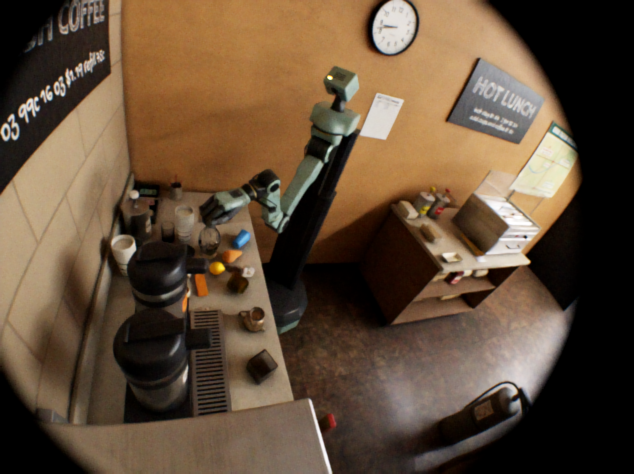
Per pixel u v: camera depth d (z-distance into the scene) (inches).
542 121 79.14
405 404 73.09
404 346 88.35
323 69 56.28
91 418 29.45
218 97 55.66
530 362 92.30
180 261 28.35
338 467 58.11
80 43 25.82
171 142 59.86
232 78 53.71
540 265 139.10
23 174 19.51
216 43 48.64
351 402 71.00
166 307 29.36
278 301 78.93
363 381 76.32
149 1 41.26
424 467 60.10
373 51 55.53
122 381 33.87
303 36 50.98
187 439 11.50
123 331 21.35
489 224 76.89
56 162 25.43
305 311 90.67
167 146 60.26
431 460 61.67
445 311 98.16
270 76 55.07
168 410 28.22
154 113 54.74
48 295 24.11
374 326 92.13
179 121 57.15
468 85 64.64
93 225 37.76
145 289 26.48
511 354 94.04
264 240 88.30
